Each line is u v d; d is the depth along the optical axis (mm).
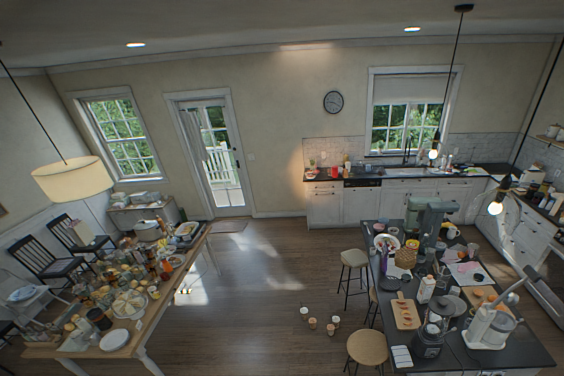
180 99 3721
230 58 3406
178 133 4022
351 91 3673
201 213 5005
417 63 3439
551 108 3370
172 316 3194
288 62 3443
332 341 2818
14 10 916
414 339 1602
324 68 3489
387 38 3225
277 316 3124
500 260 3749
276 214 5014
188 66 3457
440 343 1496
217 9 1252
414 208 2506
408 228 2658
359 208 4304
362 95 3706
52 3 894
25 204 3220
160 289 2443
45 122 3461
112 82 3557
